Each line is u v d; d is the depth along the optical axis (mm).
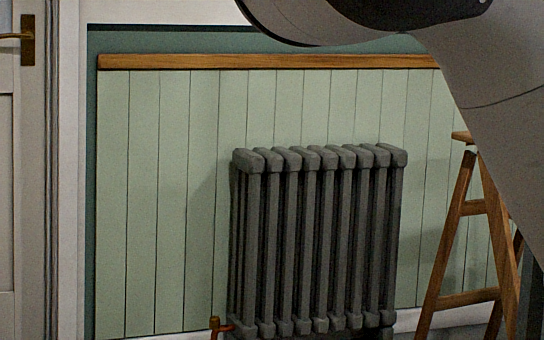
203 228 3418
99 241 3288
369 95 3560
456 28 638
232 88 3360
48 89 3192
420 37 669
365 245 3527
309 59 3431
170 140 3313
